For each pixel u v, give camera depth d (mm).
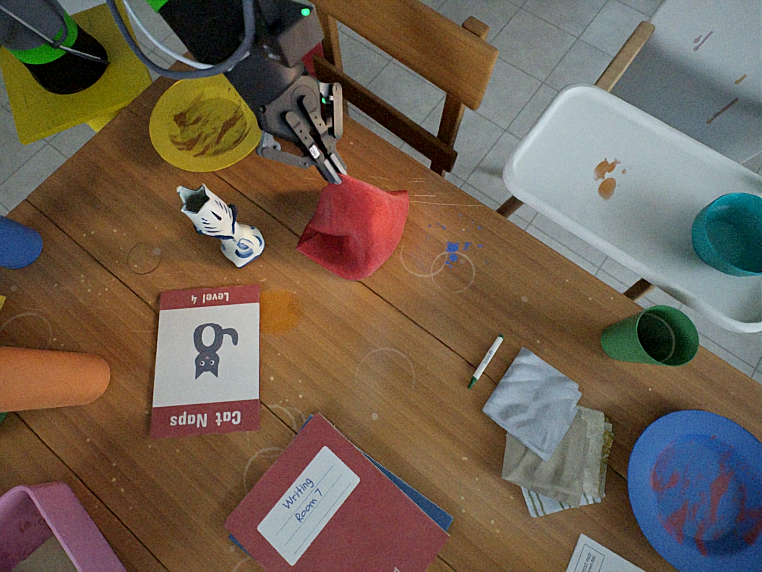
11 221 514
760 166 1404
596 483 451
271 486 456
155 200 571
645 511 434
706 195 546
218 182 577
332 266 526
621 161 563
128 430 484
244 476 467
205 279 536
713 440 457
